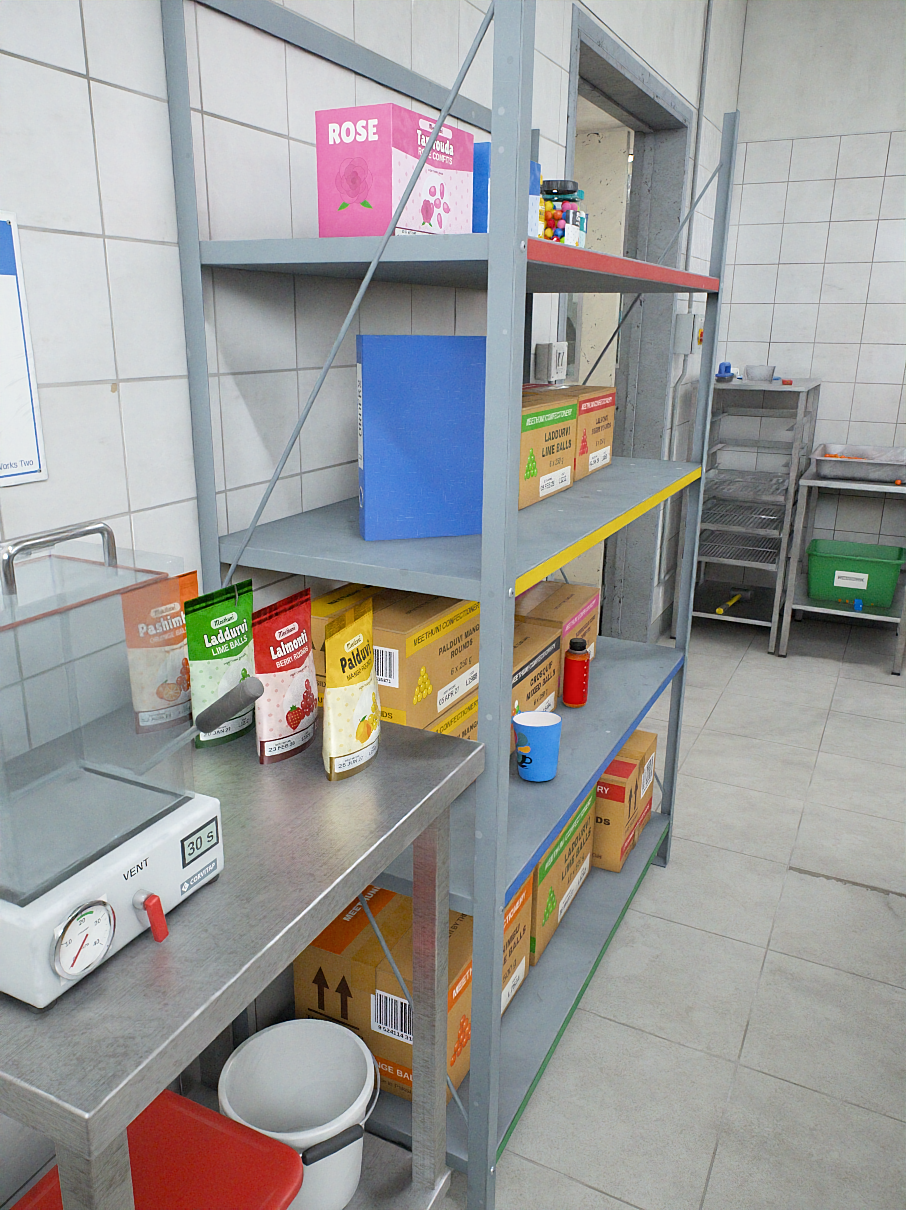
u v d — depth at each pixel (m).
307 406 1.251
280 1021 1.773
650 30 2.992
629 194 3.692
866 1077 1.846
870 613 3.961
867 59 4.005
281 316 1.500
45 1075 0.670
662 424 3.868
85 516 1.198
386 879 1.411
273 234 1.454
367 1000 1.575
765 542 4.549
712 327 2.163
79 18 1.090
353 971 1.570
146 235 1.224
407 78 1.723
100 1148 0.652
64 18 1.072
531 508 1.675
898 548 4.186
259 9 1.346
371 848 0.959
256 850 0.952
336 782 1.093
